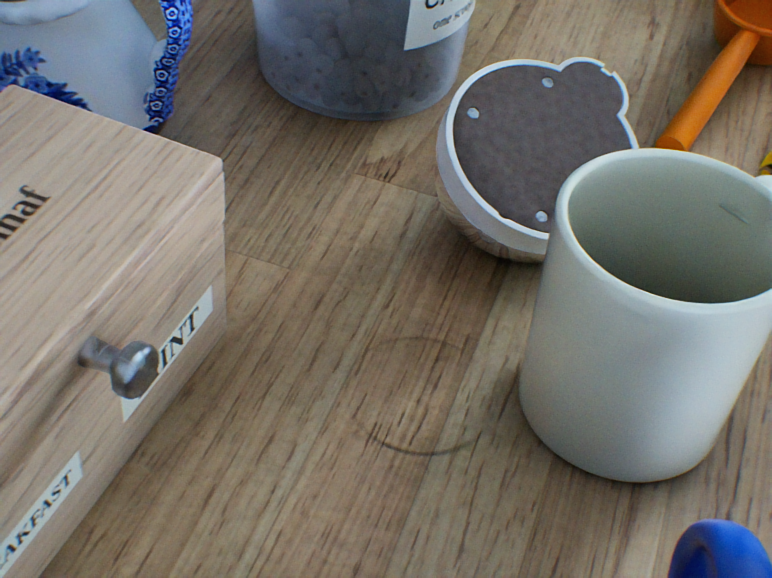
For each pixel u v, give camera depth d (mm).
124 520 399
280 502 409
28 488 353
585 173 399
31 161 392
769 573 305
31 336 338
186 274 406
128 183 388
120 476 412
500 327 476
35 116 409
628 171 412
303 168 538
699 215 422
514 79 491
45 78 474
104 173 390
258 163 538
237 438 427
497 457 430
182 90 572
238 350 457
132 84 485
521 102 487
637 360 376
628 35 636
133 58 485
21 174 387
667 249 437
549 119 487
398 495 414
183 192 387
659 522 416
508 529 408
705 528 320
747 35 593
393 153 551
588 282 369
